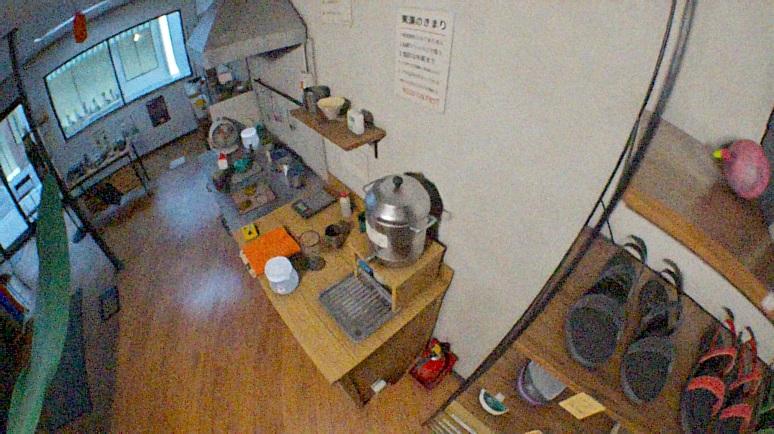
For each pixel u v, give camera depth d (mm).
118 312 1531
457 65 639
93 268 1769
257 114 1962
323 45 998
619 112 417
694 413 211
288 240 1204
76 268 1701
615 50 366
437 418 1000
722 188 192
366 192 892
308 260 1164
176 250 2121
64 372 899
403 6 652
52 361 408
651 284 414
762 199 171
